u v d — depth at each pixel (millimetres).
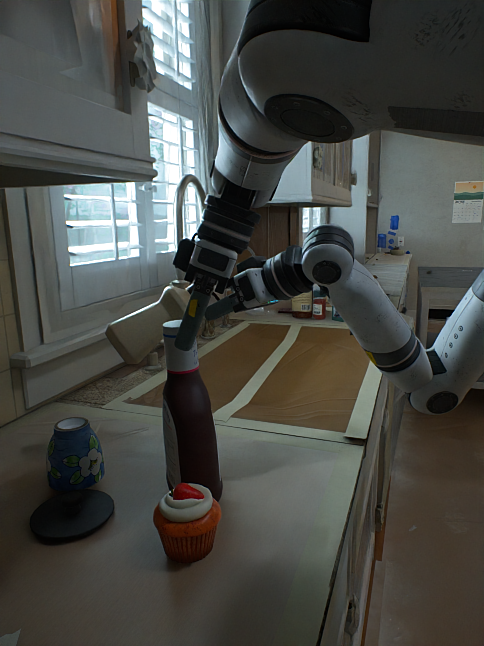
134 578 492
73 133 538
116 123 612
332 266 589
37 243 904
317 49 206
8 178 766
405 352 688
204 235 544
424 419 3024
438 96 204
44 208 911
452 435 2798
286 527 569
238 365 1271
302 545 537
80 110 547
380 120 227
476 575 1710
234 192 535
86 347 1065
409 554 1822
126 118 631
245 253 1983
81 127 550
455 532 1943
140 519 588
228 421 867
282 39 210
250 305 636
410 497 2190
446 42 190
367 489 1004
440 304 5739
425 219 5602
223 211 533
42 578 494
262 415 906
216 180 533
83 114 552
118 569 505
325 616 446
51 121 505
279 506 610
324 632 434
